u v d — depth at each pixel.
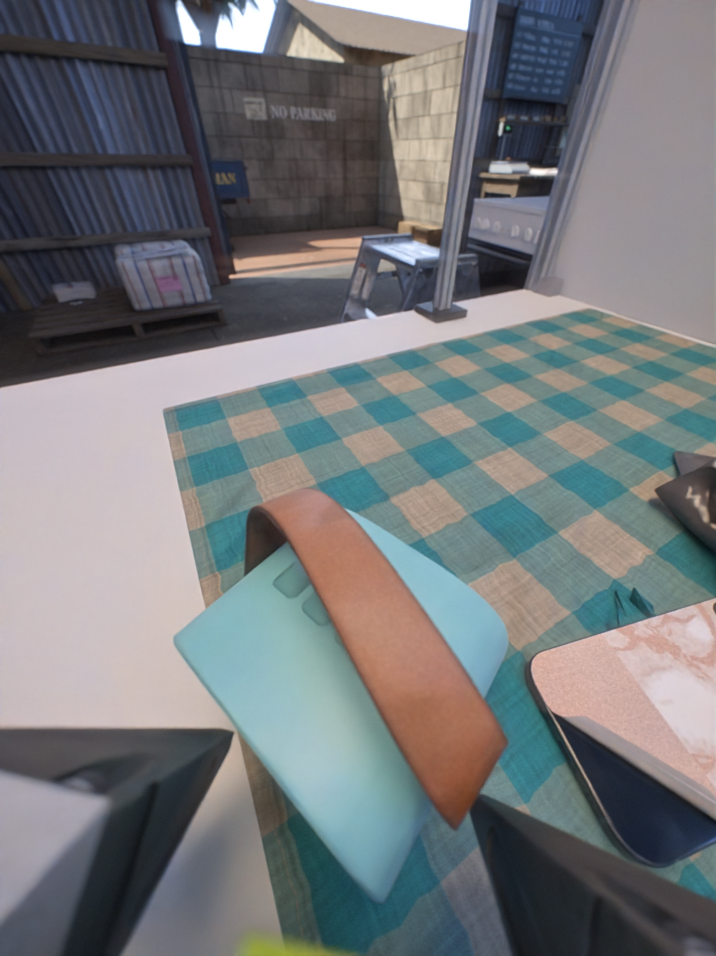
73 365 2.165
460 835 0.127
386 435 0.310
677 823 0.124
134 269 2.350
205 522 0.235
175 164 2.841
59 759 0.050
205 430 0.313
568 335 0.488
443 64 4.355
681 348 0.458
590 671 0.161
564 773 0.140
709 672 0.161
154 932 0.112
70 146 2.560
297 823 0.129
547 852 0.062
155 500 0.251
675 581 0.205
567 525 0.235
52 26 2.236
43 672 0.167
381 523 0.235
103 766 0.054
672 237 0.474
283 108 4.992
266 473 0.272
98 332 2.567
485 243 1.586
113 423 0.322
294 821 0.130
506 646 0.114
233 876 0.120
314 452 0.291
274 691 0.090
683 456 0.282
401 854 0.079
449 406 0.347
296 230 5.975
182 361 0.419
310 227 6.053
